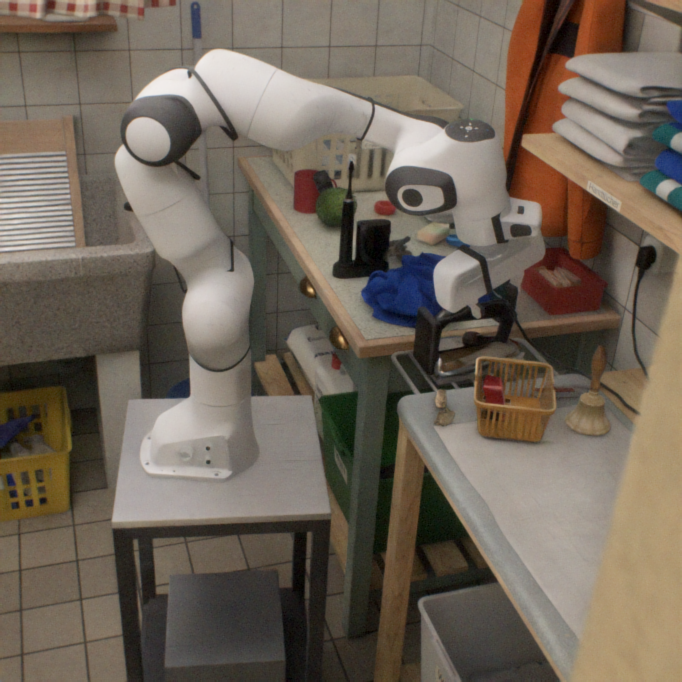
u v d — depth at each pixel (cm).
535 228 137.7
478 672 213.2
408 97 289.6
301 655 203.2
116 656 227.7
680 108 136.9
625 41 195.2
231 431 167.6
